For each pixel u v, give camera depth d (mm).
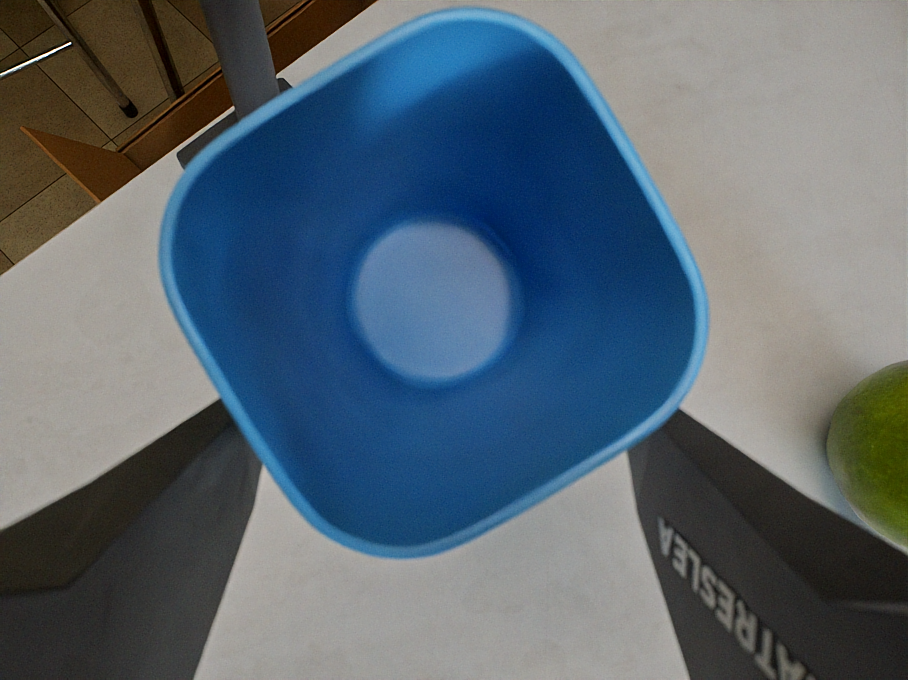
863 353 326
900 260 341
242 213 118
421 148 145
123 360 306
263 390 111
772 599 81
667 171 347
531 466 111
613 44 366
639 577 293
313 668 276
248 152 104
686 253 99
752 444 311
